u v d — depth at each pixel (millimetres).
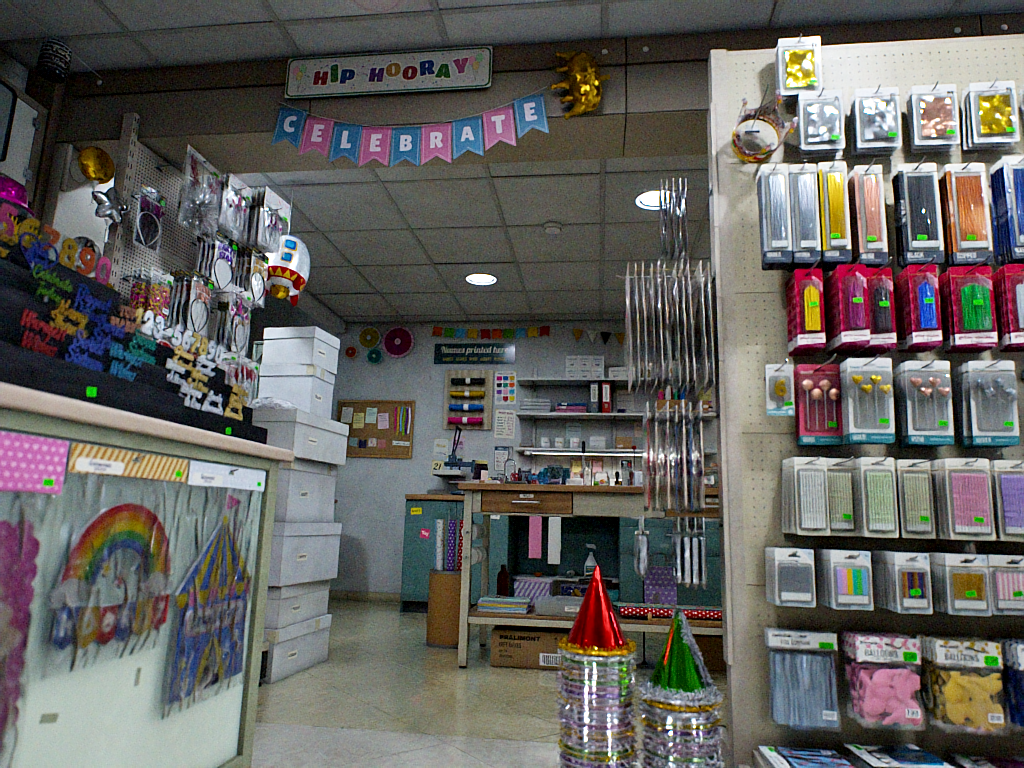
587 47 2524
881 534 1619
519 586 3733
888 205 1909
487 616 3350
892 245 1886
